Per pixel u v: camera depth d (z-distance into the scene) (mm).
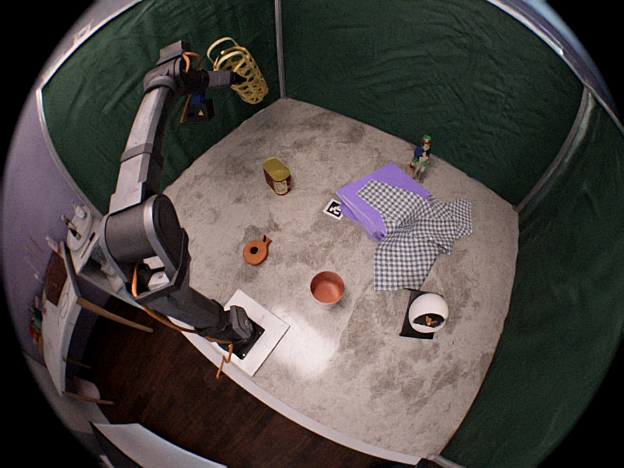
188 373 1026
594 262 186
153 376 969
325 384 472
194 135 753
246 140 882
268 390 459
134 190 174
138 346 1053
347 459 800
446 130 751
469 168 801
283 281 602
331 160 824
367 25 571
